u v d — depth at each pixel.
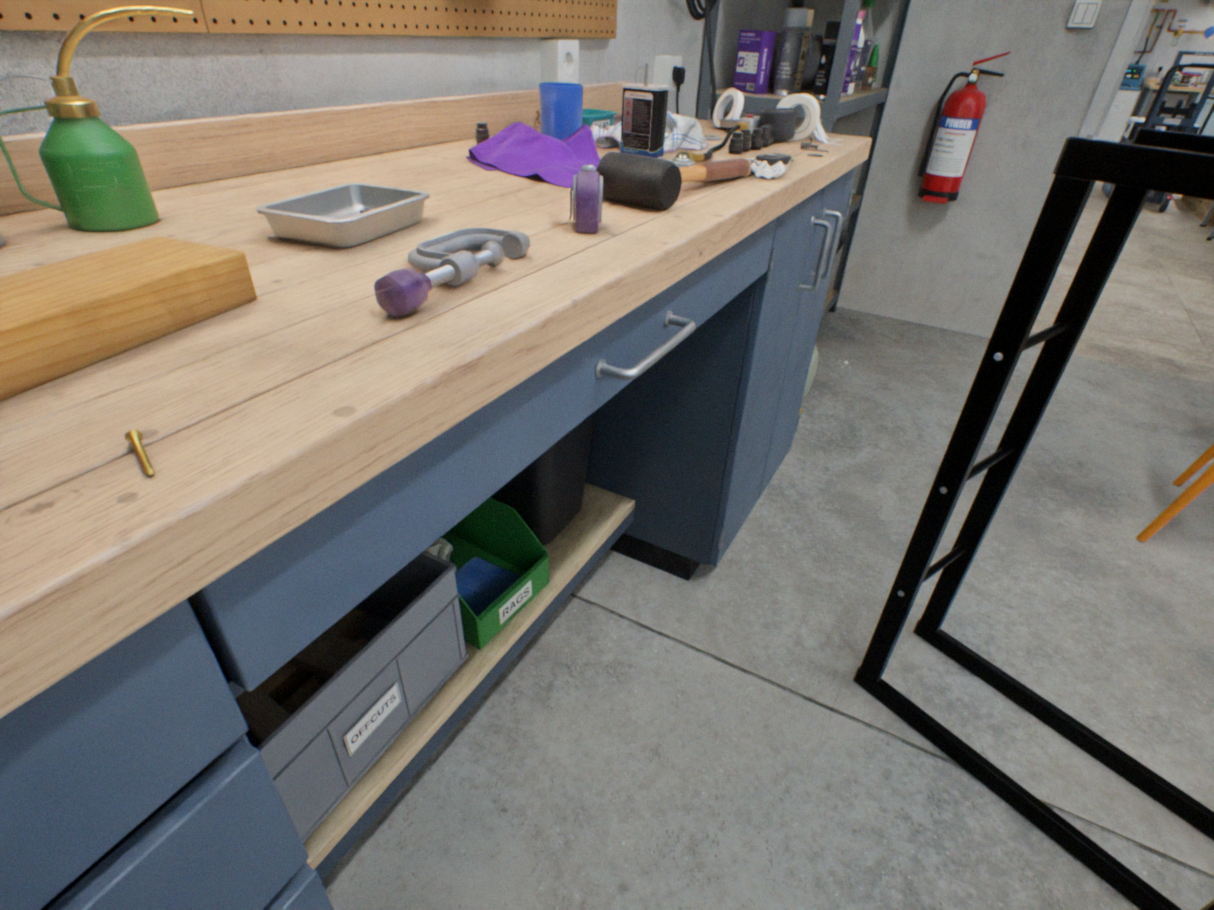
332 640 1.049
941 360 2.662
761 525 1.730
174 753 0.346
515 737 1.192
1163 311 3.265
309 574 0.392
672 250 0.677
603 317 0.588
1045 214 0.797
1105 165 0.736
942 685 1.324
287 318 0.479
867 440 2.114
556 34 1.374
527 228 0.711
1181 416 2.336
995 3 2.348
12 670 0.250
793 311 1.364
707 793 1.118
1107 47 2.264
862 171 2.758
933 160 2.542
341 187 0.713
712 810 1.094
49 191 0.699
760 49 2.016
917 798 1.125
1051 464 2.036
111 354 0.414
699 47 2.015
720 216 0.791
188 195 0.776
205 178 0.833
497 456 0.534
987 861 1.043
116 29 0.724
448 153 1.082
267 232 0.661
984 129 2.539
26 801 0.286
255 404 0.374
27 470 0.313
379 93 1.071
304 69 0.949
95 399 0.373
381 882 0.984
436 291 0.538
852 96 2.157
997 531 1.747
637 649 1.370
